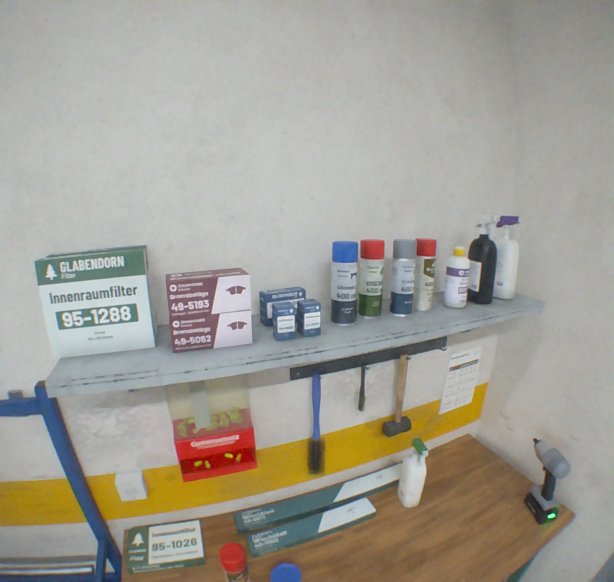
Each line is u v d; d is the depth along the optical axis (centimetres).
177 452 81.2
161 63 67.0
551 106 95.0
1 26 49.1
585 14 71.5
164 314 82.3
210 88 72.8
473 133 104.1
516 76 105.2
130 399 83.8
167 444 90.8
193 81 70.9
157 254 78.3
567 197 97.0
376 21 82.4
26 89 56.6
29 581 78.7
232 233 83.9
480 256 95.5
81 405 78.9
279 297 81.8
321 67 80.9
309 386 103.5
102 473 85.1
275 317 73.0
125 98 66.4
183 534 89.0
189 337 66.9
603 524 81.7
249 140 79.6
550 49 88.4
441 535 91.8
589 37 73.6
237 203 82.5
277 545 89.0
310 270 94.2
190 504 98.6
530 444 117.2
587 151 86.5
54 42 56.0
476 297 98.7
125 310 64.8
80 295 60.5
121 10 59.6
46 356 72.9
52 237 67.8
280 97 79.4
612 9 62.5
